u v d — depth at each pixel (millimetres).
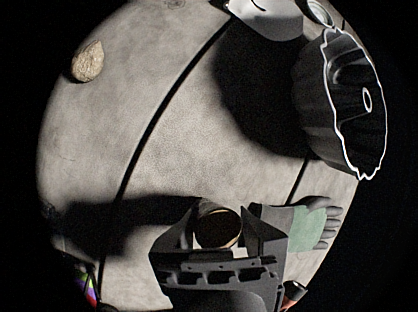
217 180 231
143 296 200
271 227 141
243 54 221
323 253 370
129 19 142
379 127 283
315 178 308
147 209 197
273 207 258
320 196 323
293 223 268
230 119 227
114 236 180
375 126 291
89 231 163
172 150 202
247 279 100
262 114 246
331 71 295
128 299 189
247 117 237
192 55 193
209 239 171
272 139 258
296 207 275
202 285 95
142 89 176
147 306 204
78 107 141
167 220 209
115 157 174
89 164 159
